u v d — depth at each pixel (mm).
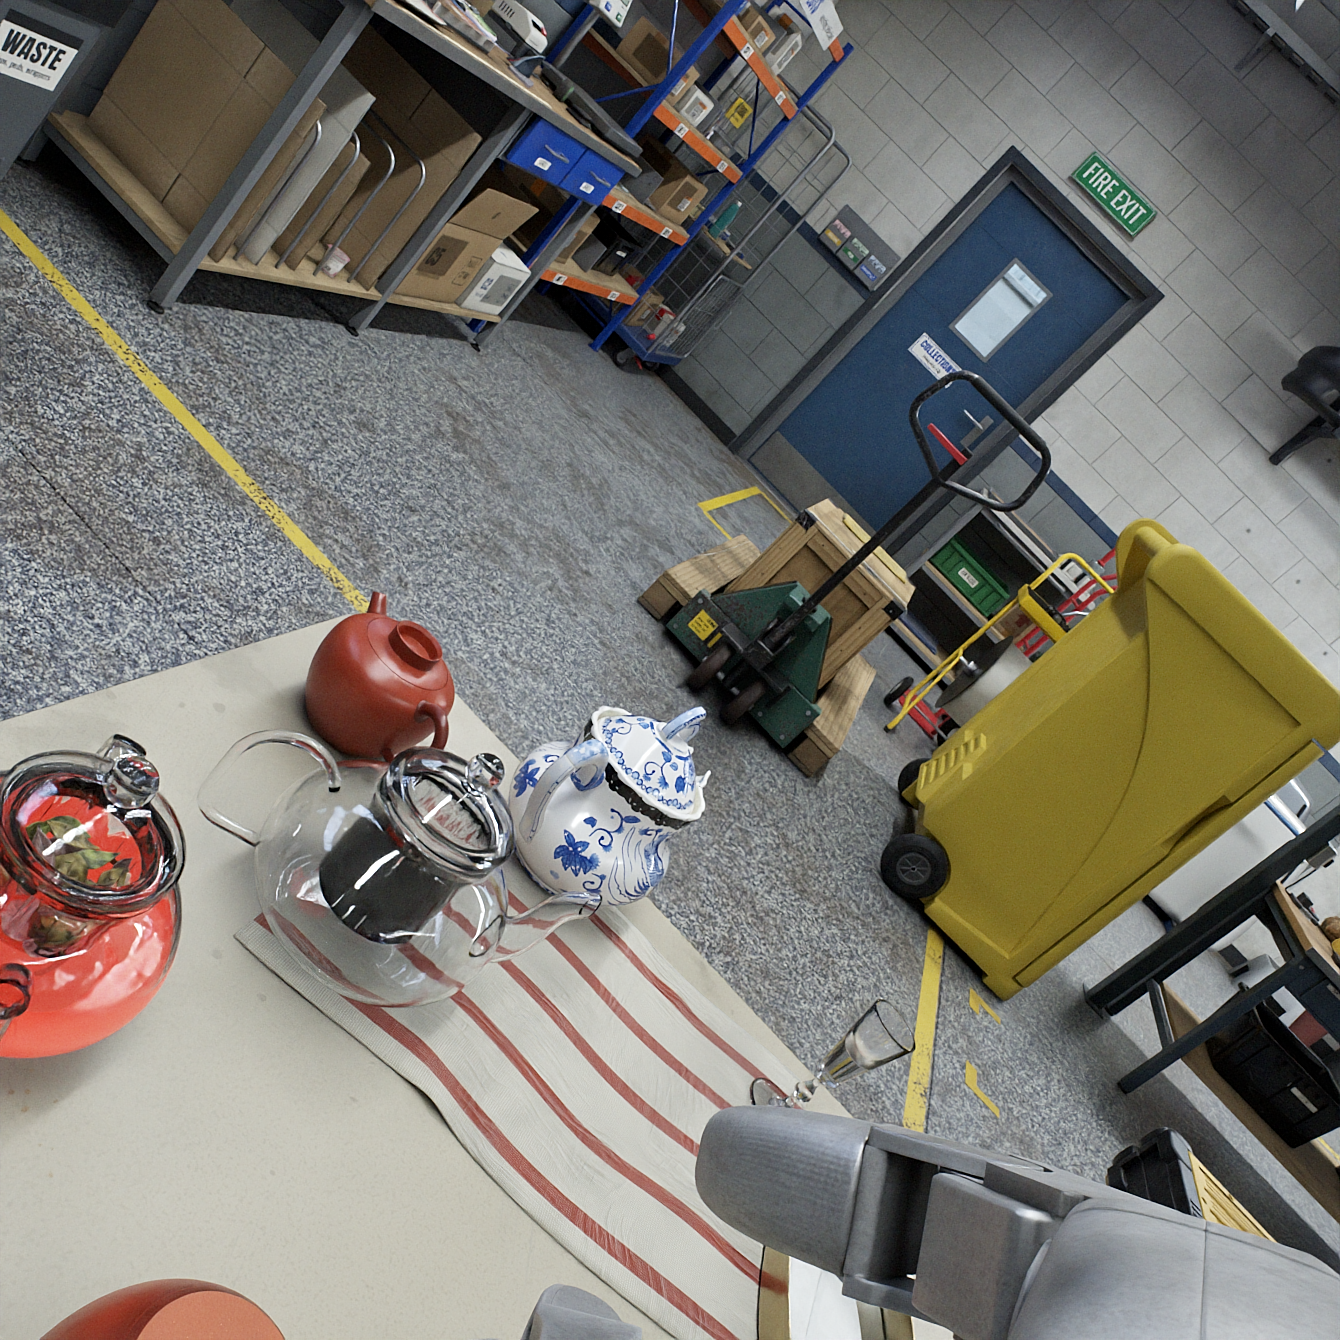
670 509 4859
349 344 3536
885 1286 182
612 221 5631
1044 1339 106
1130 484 6188
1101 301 6145
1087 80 5871
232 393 2754
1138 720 3278
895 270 6291
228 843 646
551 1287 167
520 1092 670
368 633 757
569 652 3081
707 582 3939
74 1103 478
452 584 2868
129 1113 493
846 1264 185
